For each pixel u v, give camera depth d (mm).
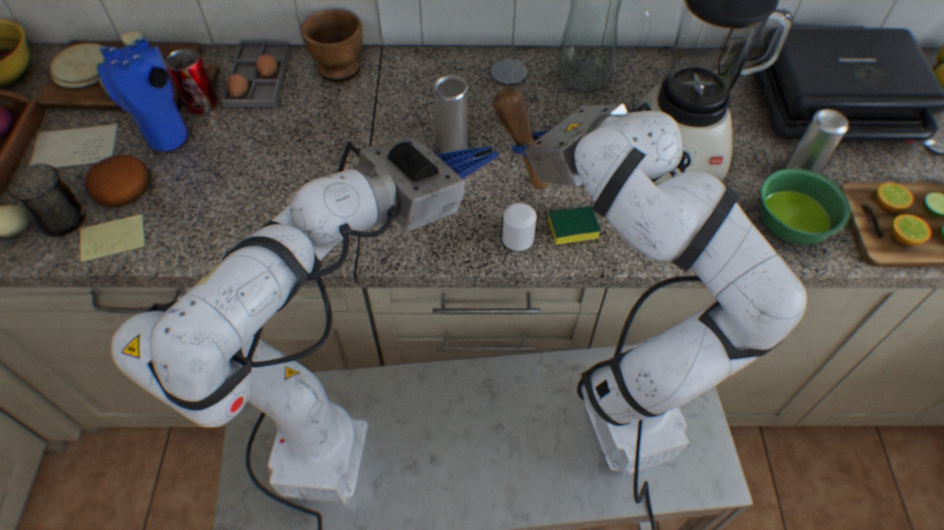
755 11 1030
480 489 1131
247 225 1241
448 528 1095
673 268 1198
